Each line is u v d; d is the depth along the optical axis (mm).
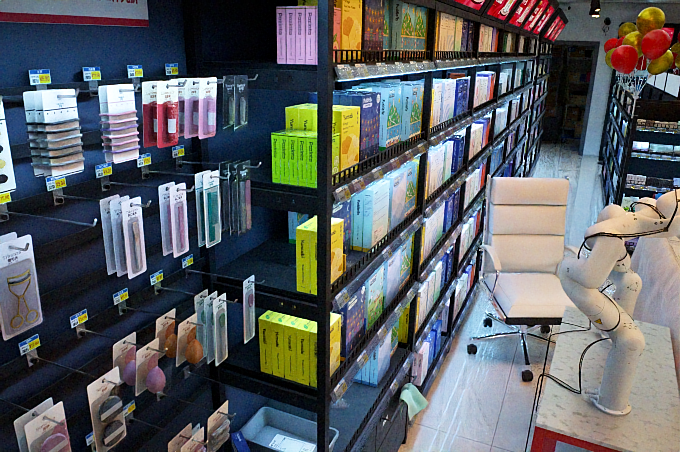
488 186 3252
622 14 8812
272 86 1245
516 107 5063
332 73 1190
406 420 2480
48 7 946
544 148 10354
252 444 1705
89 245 1126
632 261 3703
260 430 1834
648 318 2841
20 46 914
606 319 1647
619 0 8525
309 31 1202
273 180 1367
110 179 1127
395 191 1850
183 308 1424
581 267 1578
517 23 3909
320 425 1494
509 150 5025
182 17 1277
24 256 750
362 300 1702
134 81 1143
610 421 1705
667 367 2003
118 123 874
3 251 717
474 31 2682
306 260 1397
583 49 11706
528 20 4320
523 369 3148
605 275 1561
